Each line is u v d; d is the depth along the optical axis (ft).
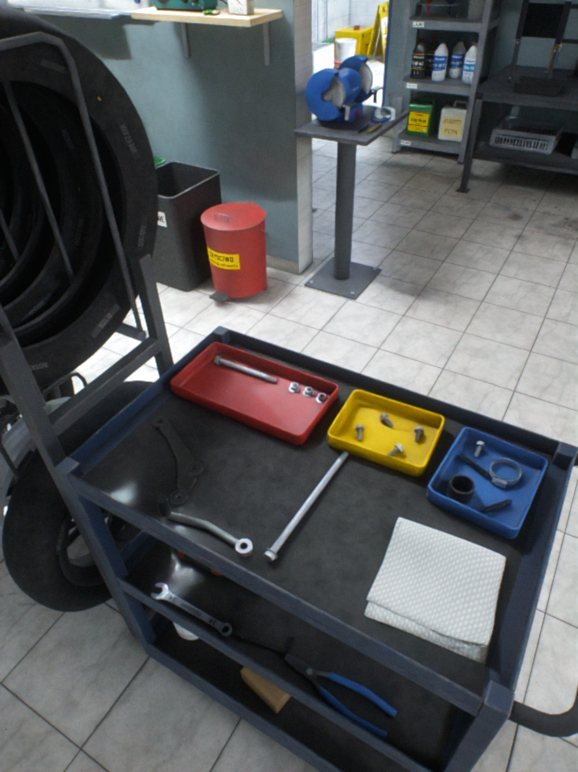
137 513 2.655
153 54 8.588
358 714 2.988
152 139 9.616
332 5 22.166
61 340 3.426
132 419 3.273
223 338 3.753
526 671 4.665
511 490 2.794
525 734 4.315
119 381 3.595
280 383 3.466
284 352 3.618
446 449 3.024
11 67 2.538
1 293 3.913
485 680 2.130
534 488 2.782
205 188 8.783
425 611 2.325
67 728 4.435
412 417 3.191
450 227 10.978
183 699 4.574
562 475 2.870
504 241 10.472
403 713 2.986
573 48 11.996
